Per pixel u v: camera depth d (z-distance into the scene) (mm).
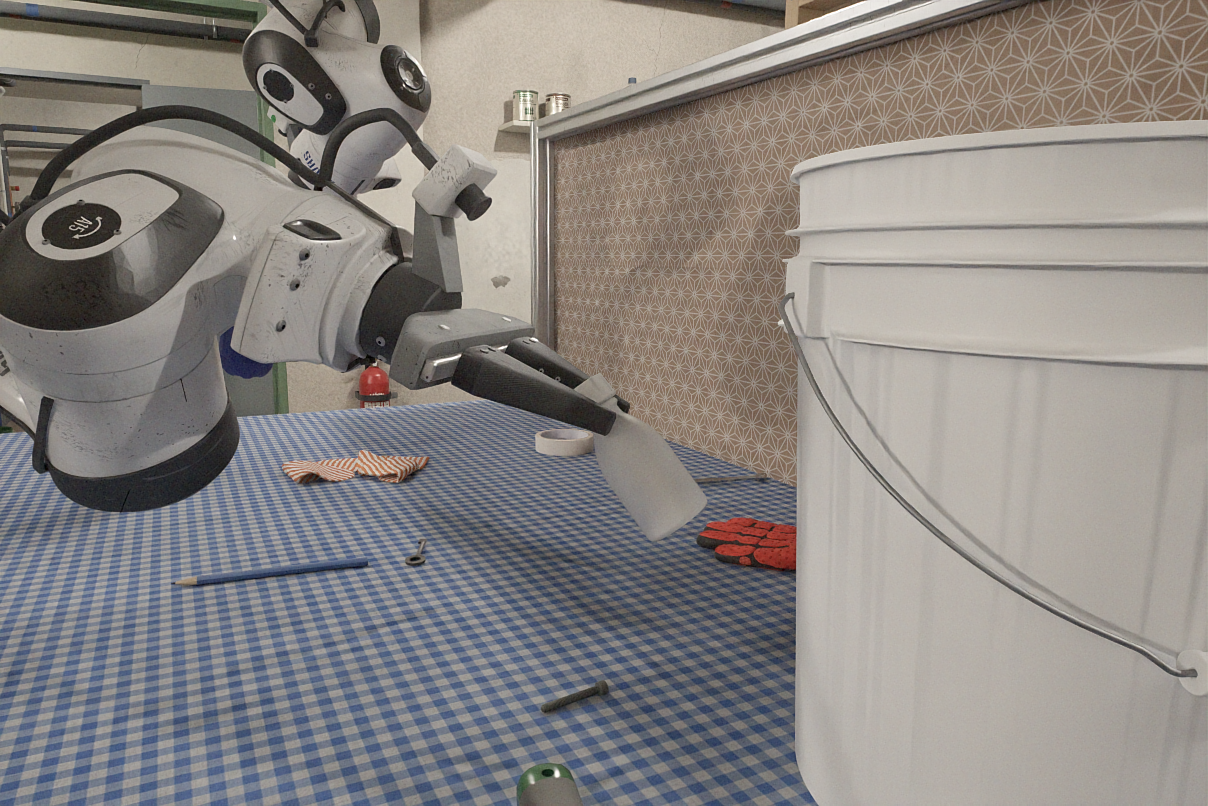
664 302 1420
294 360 423
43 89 6156
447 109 3202
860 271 399
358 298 439
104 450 431
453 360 405
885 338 385
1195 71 674
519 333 502
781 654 660
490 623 711
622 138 1509
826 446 438
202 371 441
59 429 422
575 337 1742
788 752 529
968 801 391
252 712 569
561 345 1807
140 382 409
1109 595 347
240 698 587
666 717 568
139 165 450
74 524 960
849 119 1013
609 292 1594
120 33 4078
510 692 599
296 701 584
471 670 630
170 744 531
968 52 859
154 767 507
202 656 648
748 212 1199
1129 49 718
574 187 1698
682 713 573
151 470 450
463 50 3194
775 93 1130
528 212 3402
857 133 1003
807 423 463
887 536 402
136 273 386
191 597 759
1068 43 765
